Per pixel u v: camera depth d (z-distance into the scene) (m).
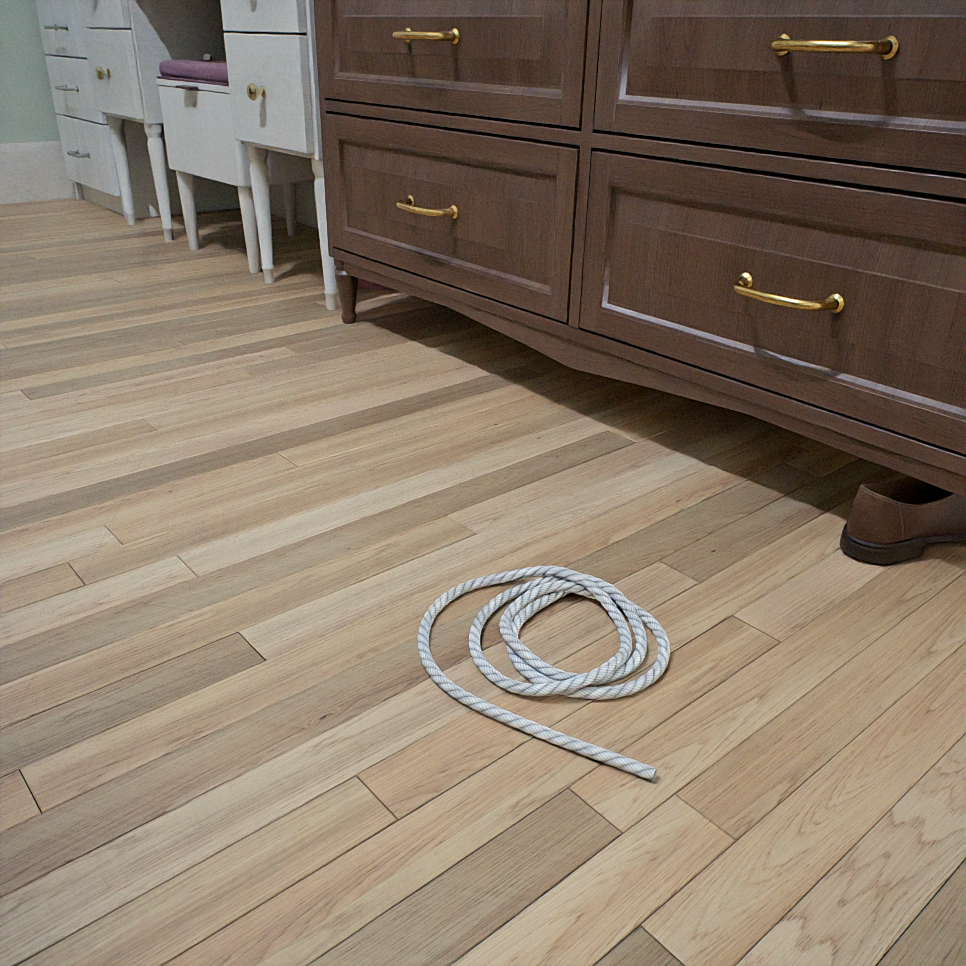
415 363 1.567
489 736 0.737
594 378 1.519
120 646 0.834
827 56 0.886
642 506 1.106
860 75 0.867
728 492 1.146
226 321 1.768
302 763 0.706
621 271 1.174
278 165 2.047
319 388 1.448
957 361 0.874
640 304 1.168
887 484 1.034
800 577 0.967
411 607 0.901
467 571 0.964
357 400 1.404
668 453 1.249
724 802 0.679
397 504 1.097
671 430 1.323
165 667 0.809
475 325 1.780
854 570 0.982
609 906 0.595
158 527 1.034
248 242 2.089
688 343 1.118
